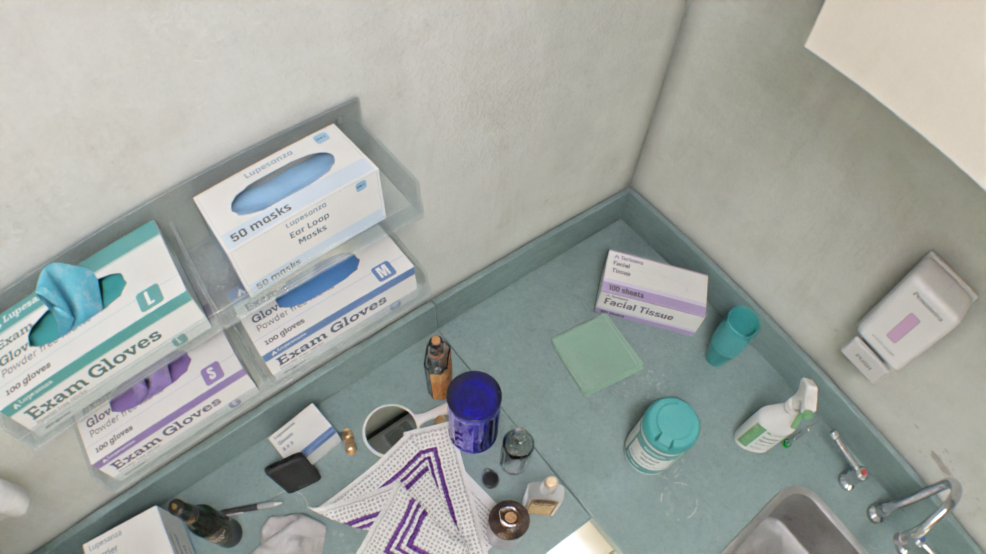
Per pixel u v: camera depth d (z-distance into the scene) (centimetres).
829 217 93.1
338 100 64.5
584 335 124.3
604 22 83.1
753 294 120.3
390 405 113.5
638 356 123.0
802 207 97.1
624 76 98.3
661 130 116.3
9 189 43.5
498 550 102.1
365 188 62.0
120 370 54.2
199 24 45.9
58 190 47.6
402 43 63.8
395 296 80.6
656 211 131.5
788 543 118.4
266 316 72.8
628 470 111.0
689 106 106.2
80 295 50.5
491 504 106.2
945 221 74.0
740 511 107.7
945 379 87.3
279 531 99.1
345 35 57.9
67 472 77.5
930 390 91.3
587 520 105.9
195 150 56.3
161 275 53.9
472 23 67.9
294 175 64.1
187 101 51.2
